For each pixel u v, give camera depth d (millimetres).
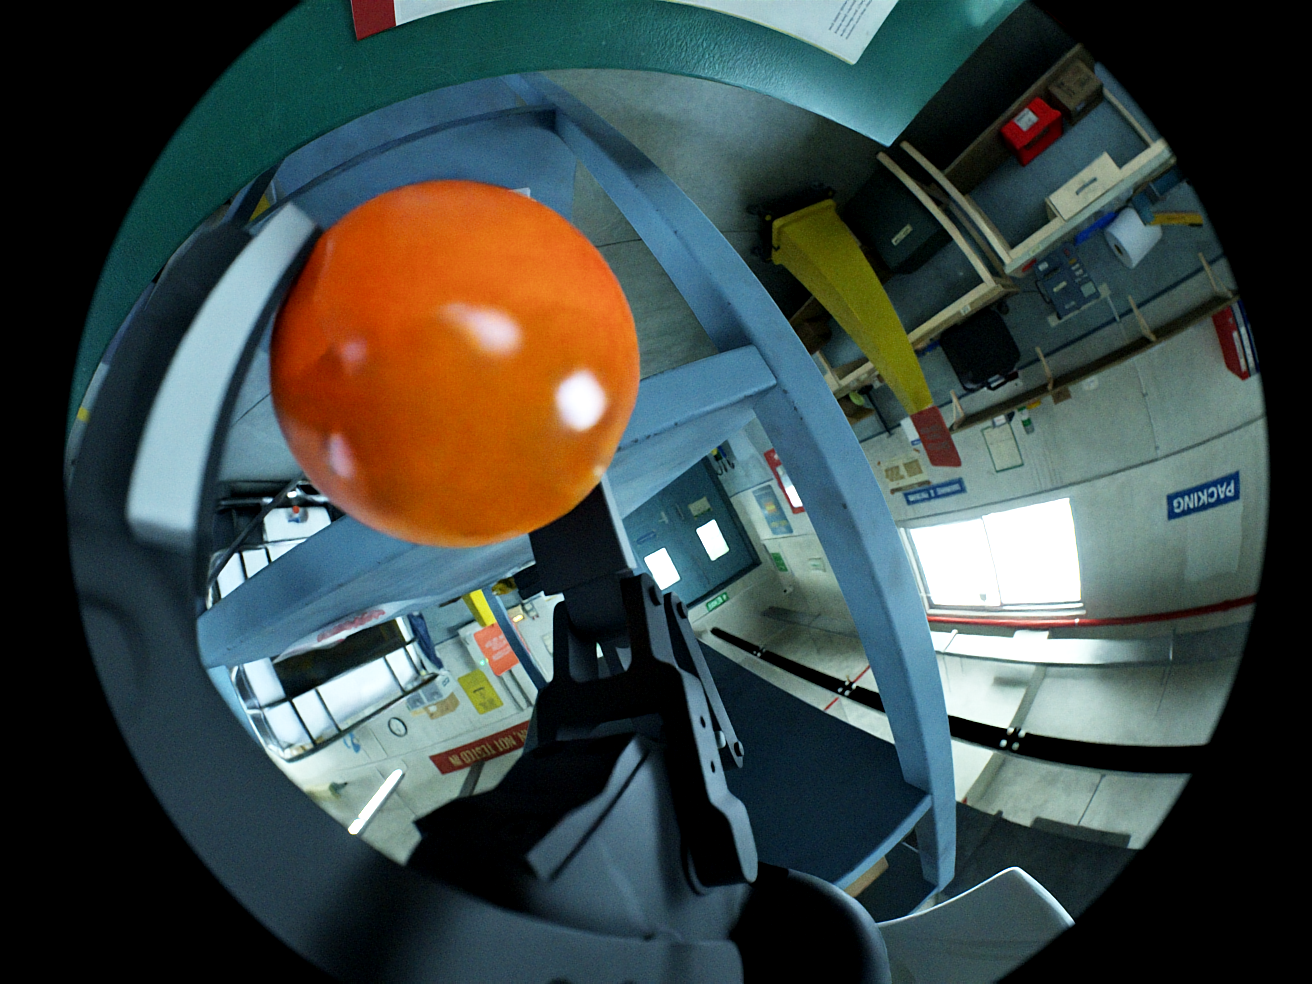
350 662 919
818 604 4181
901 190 913
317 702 675
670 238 184
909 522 2405
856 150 814
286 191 180
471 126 174
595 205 814
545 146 242
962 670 1870
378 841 1591
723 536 4945
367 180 156
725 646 4441
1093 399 801
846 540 169
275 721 458
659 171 192
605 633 73
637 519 4678
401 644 1238
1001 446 1493
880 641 168
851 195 1125
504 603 3839
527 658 876
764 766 290
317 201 132
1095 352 700
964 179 789
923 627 163
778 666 2650
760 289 181
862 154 839
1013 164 575
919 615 163
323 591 91
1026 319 1037
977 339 1013
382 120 210
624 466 179
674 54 60
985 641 1582
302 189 110
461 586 417
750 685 478
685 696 52
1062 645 964
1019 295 1010
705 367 159
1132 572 630
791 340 177
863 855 122
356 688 894
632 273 1236
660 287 1422
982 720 1130
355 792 2246
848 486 165
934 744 149
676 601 91
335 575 95
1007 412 1228
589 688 59
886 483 2546
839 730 287
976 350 1027
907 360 1045
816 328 2107
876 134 118
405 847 1617
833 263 1050
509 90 296
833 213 1008
